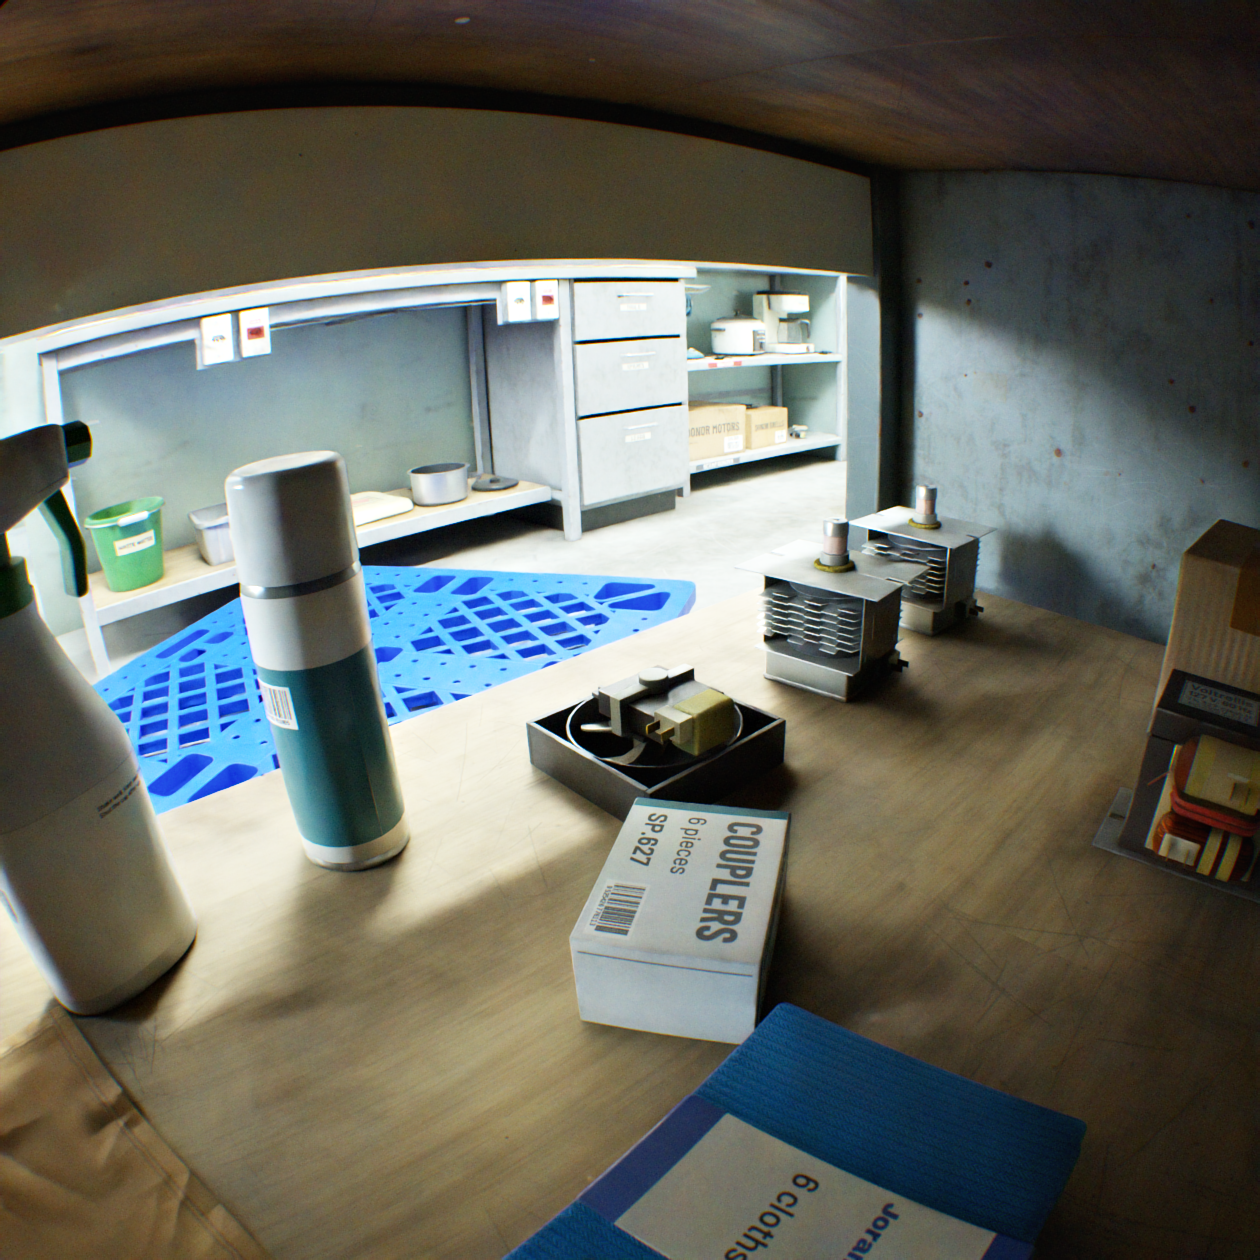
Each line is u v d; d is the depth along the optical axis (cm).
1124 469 59.4
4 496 21.4
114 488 207.2
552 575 189.7
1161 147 38.3
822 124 49.3
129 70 22.1
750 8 27.2
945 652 57.6
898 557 60.7
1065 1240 16.7
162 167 28.2
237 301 166.4
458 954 31.5
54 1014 24.8
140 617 215.8
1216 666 40.1
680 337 270.7
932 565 60.0
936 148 53.4
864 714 49.6
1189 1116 19.7
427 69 33.3
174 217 29.6
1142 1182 17.8
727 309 362.6
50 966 23.8
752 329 328.2
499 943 32.2
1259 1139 17.4
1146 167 44.9
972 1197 15.8
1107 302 55.5
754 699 52.1
